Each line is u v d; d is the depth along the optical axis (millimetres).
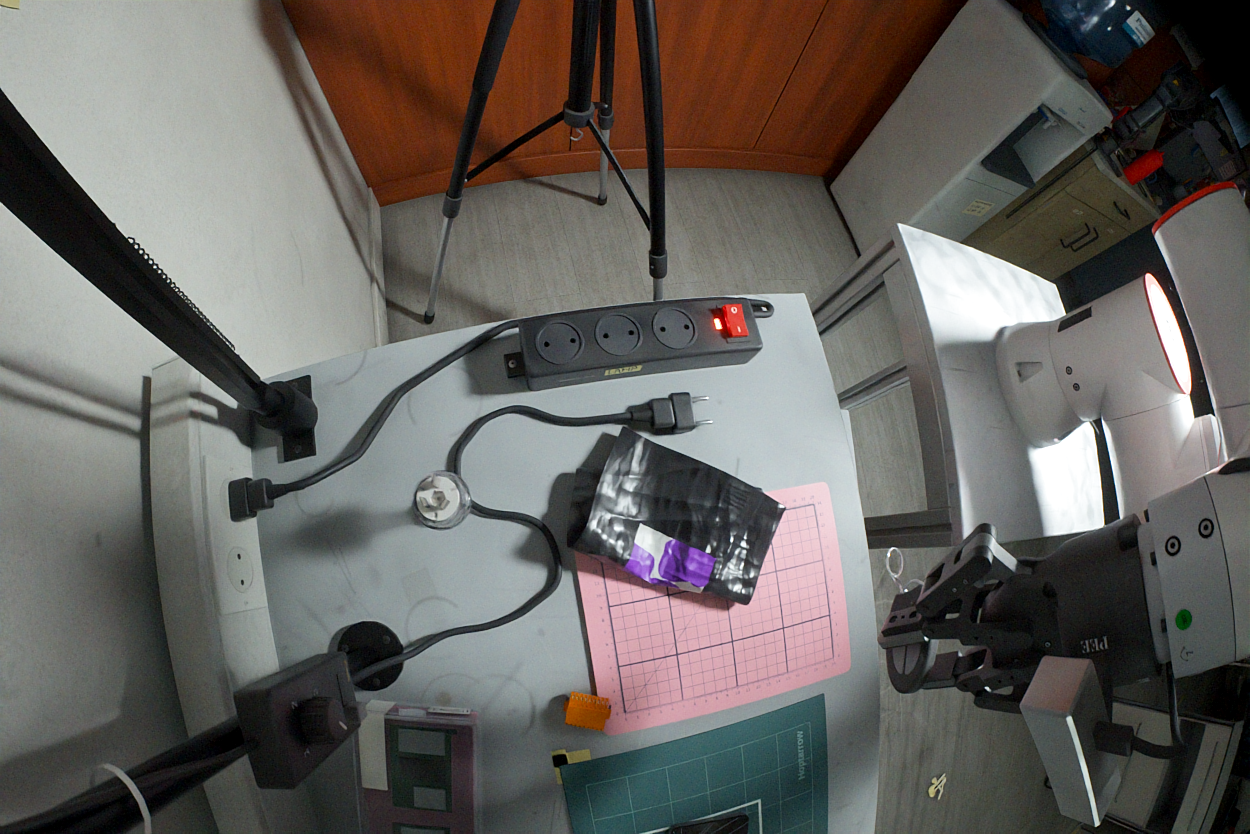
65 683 200
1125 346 177
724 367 387
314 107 710
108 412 273
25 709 162
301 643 379
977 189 679
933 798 1061
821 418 383
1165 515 72
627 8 635
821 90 820
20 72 97
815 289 1169
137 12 183
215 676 289
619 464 369
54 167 82
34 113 131
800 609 370
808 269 1173
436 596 380
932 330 349
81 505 241
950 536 355
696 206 1191
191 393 304
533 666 375
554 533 381
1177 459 146
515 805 368
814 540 373
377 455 388
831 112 898
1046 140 453
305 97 659
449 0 583
